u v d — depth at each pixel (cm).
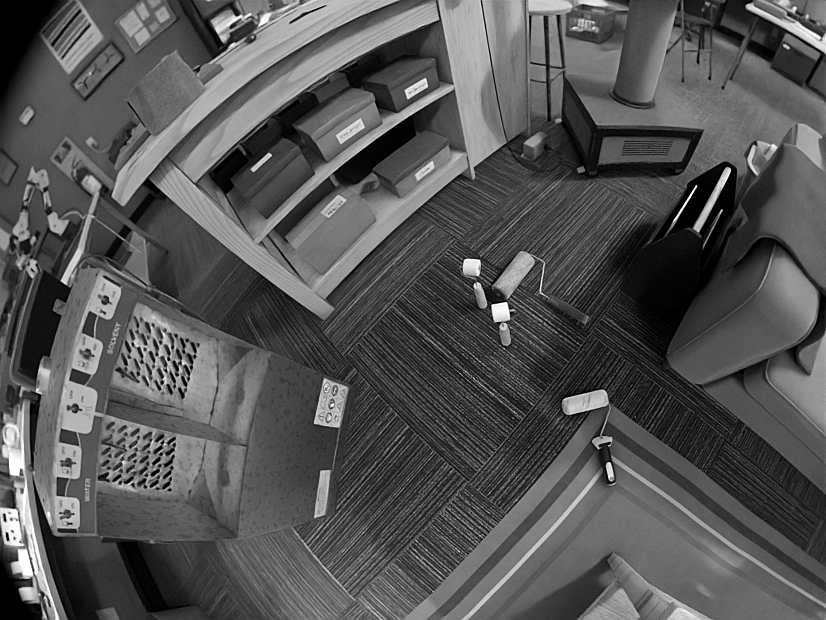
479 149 119.4
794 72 178.3
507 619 69.7
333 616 68.9
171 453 44.2
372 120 76.1
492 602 72.2
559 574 74.7
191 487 47.3
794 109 163.4
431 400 96.3
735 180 77.4
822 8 116.2
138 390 38.3
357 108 69.3
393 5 51.1
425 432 92.7
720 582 67.5
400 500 85.1
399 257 116.6
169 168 36.4
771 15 90.2
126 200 28.8
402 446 91.3
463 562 77.5
